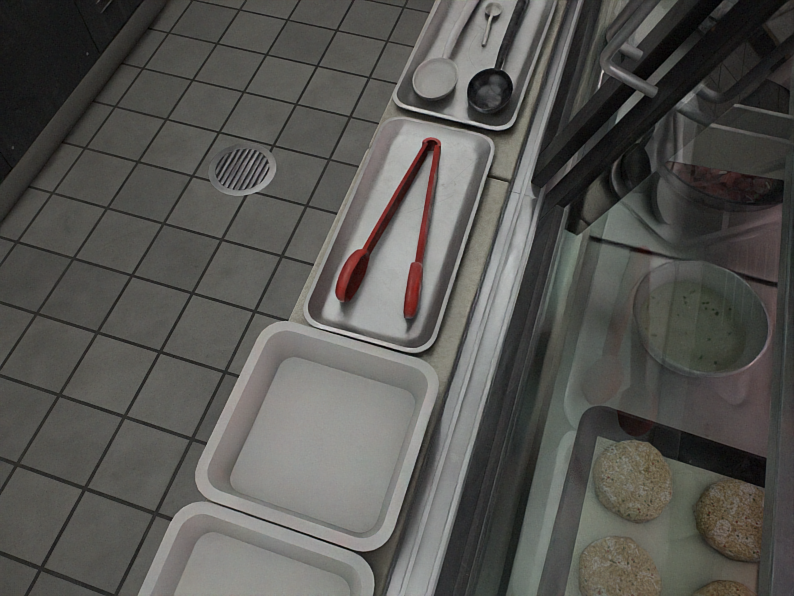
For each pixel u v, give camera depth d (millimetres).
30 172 1730
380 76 1920
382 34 2006
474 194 783
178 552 580
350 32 2012
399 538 616
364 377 682
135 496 1348
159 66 1952
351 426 659
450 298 731
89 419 1428
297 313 725
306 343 675
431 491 643
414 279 686
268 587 580
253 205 1700
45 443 1404
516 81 885
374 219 779
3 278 1604
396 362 651
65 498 1348
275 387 680
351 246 761
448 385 704
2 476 1371
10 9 1497
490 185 807
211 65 1951
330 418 663
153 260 1623
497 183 808
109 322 1542
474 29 937
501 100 864
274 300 1564
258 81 1917
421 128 836
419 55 901
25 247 1647
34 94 1629
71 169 1767
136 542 1304
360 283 735
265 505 593
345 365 679
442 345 704
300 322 719
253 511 583
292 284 1585
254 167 1761
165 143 1806
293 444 651
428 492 649
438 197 794
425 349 683
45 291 1585
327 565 576
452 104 867
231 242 1646
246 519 580
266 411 667
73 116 1826
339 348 664
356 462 641
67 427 1420
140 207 1702
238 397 635
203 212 1692
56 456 1390
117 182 1743
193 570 588
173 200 1712
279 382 682
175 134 1822
